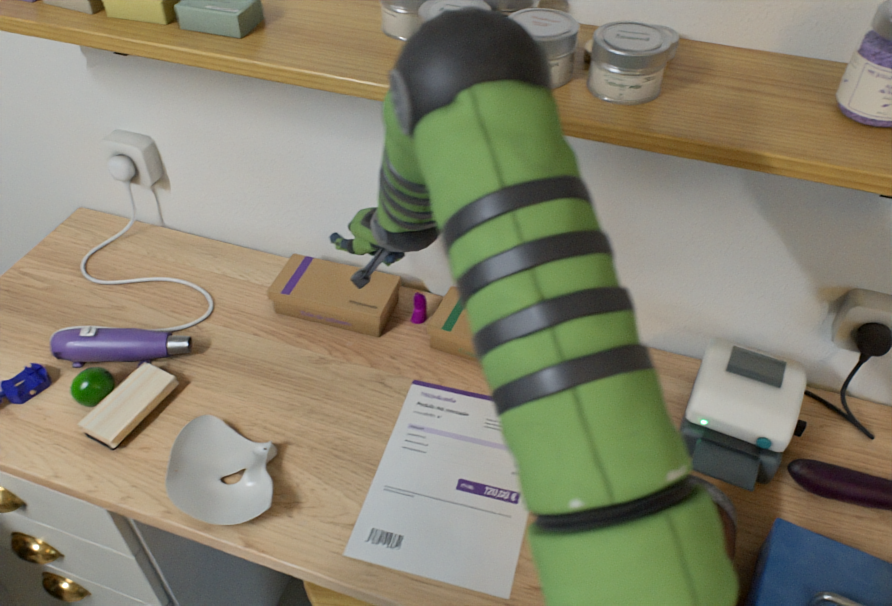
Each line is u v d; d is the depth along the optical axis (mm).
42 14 934
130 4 906
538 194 446
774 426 981
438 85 472
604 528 406
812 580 862
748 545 972
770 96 794
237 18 869
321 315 1235
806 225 999
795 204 985
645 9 885
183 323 1251
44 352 1206
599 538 398
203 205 1377
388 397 1142
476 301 456
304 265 1271
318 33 898
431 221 788
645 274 1143
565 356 424
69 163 1426
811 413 1121
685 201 1036
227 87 1175
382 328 1230
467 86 468
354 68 837
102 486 1033
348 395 1145
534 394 425
